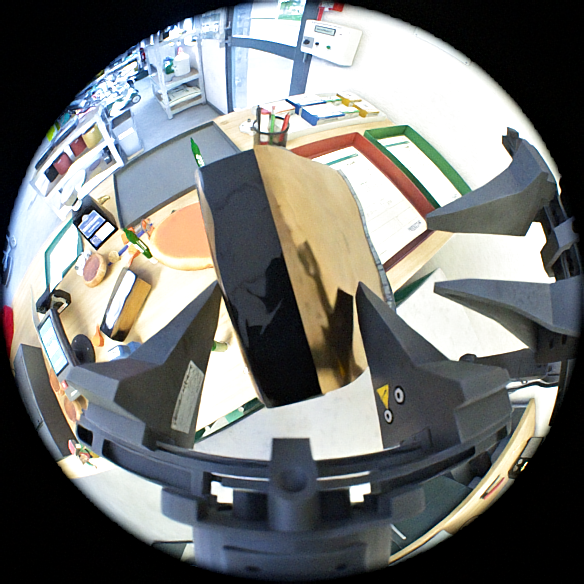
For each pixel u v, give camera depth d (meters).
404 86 0.460
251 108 0.519
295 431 0.415
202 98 1.760
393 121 0.627
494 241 0.553
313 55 0.598
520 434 0.406
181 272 0.395
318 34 0.415
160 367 0.061
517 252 0.470
